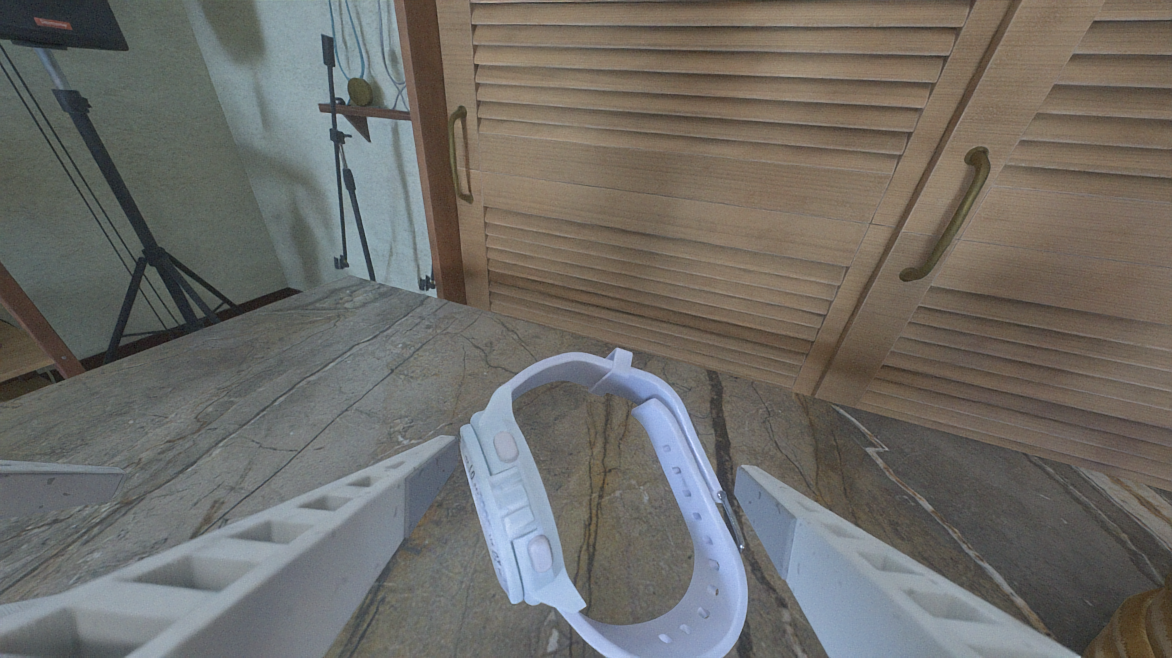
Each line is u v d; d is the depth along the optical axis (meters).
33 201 1.360
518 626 0.245
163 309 1.758
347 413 0.398
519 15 0.579
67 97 1.142
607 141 0.615
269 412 0.392
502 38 0.601
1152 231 0.422
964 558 0.306
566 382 0.469
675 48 0.525
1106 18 0.370
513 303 0.846
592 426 0.406
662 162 0.596
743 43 0.497
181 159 1.690
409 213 1.662
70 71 1.366
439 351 0.508
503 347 0.527
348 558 0.057
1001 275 0.487
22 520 0.283
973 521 0.336
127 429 0.362
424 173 0.684
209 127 1.752
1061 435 0.549
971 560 0.305
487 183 0.726
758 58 0.505
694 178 0.590
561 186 0.675
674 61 0.536
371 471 0.073
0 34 0.968
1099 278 0.455
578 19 0.551
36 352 1.099
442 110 0.680
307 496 0.061
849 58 0.475
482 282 0.846
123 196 1.299
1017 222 0.458
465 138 0.699
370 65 1.402
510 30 0.599
